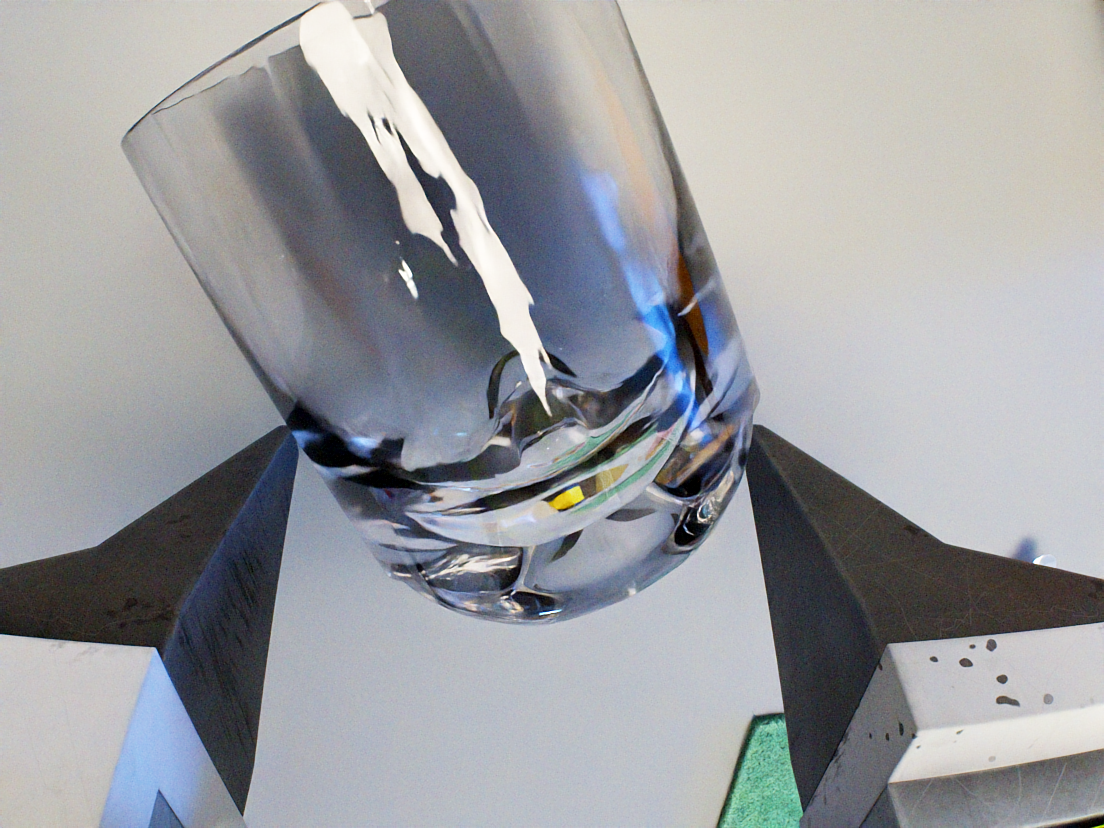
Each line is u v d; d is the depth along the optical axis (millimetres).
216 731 97
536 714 222
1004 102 175
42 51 146
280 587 198
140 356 173
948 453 209
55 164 155
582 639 215
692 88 167
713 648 222
